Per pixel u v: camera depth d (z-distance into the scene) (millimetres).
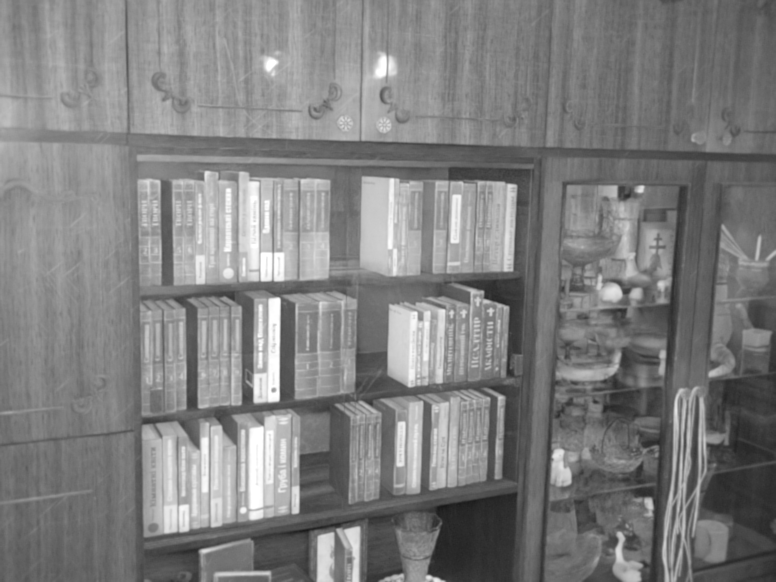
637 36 1989
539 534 2078
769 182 2231
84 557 1613
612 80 1977
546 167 1928
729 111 2142
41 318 1517
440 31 1772
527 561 2074
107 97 1515
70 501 1586
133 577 1659
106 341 1571
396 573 2382
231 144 1646
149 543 1695
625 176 2028
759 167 2208
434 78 1782
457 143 1828
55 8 1459
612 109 1990
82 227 1524
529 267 1972
